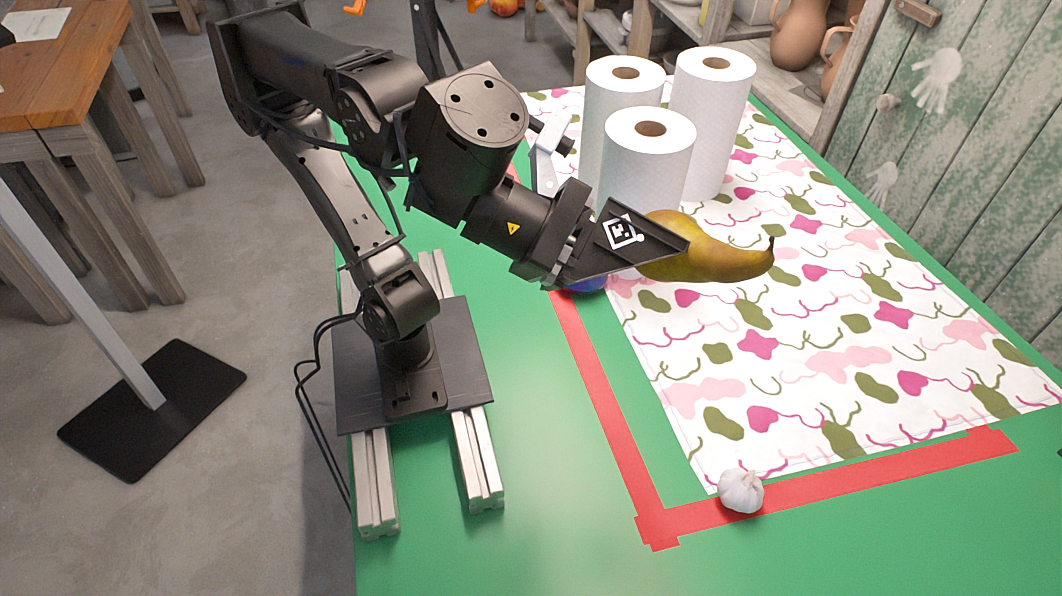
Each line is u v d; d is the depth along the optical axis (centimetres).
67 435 167.0
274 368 185.6
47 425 170.9
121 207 174.8
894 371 82.5
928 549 65.7
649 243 45.5
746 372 82.1
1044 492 70.5
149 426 169.2
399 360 73.1
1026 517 68.4
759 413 77.5
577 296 92.0
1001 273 99.3
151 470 161.5
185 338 193.7
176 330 196.0
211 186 251.4
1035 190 91.8
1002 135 95.0
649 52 229.9
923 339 86.6
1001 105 94.4
